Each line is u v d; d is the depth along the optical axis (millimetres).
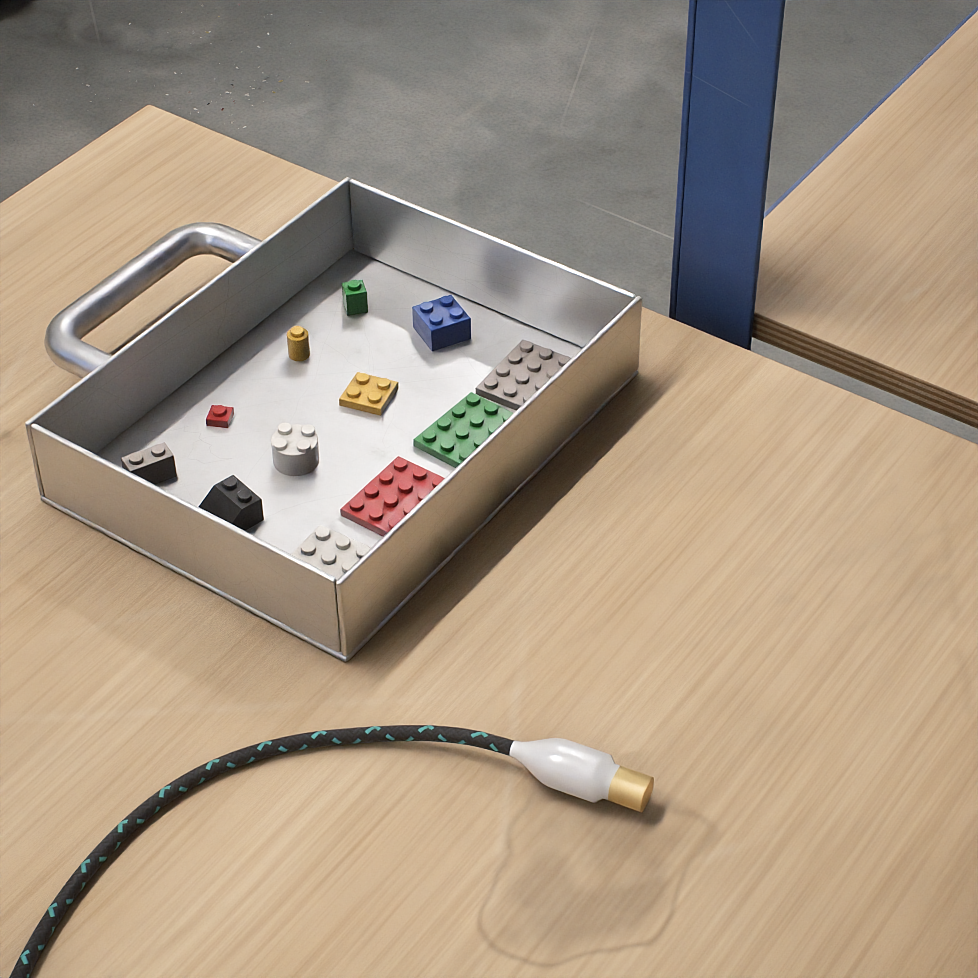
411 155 2413
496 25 2625
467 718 627
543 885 582
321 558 667
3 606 662
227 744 620
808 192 827
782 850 590
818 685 636
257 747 613
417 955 565
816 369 2125
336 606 629
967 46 907
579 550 679
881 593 664
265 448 713
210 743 620
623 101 2495
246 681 638
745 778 609
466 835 595
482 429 715
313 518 687
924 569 672
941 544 680
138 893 580
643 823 597
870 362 751
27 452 716
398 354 750
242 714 628
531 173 2385
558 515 691
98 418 703
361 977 560
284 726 625
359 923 573
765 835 594
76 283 786
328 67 2554
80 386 688
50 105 2495
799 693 633
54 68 2556
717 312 776
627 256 2268
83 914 575
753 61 700
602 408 729
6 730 624
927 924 572
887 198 824
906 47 2582
